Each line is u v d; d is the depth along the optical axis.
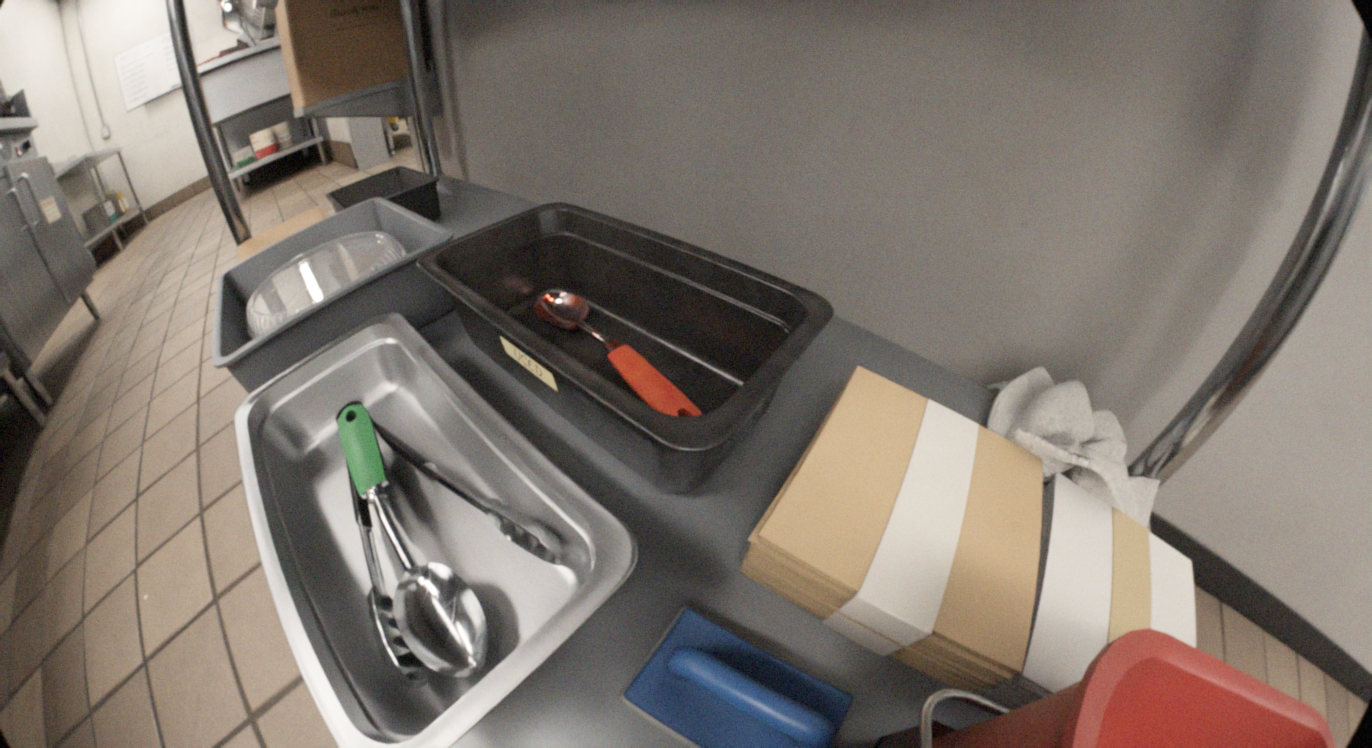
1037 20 0.197
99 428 0.351
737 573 0.235
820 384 0.364
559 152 0.672
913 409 0.268
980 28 0.235
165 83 1.559
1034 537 0.187
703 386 0.354
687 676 0.148
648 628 0.208
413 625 0.179
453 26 0.651
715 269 0.323
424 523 0.243
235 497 0.345
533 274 0.426
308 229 0.440
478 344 0.358
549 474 0.210
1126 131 0.194
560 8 0.489
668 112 0.498
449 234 0.383
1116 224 0.239
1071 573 0.169
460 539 0.238
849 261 0.460
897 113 0.333
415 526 0.241
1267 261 0.128
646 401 0.323
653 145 0.545
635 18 0.437
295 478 0.240
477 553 0.233
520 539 0.237
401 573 0.214
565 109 0.606
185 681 0.167
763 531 0.201
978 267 0.360
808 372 0.375
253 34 2.091
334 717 0.102
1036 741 0.056
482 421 0.234
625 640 0.202
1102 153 0.220
